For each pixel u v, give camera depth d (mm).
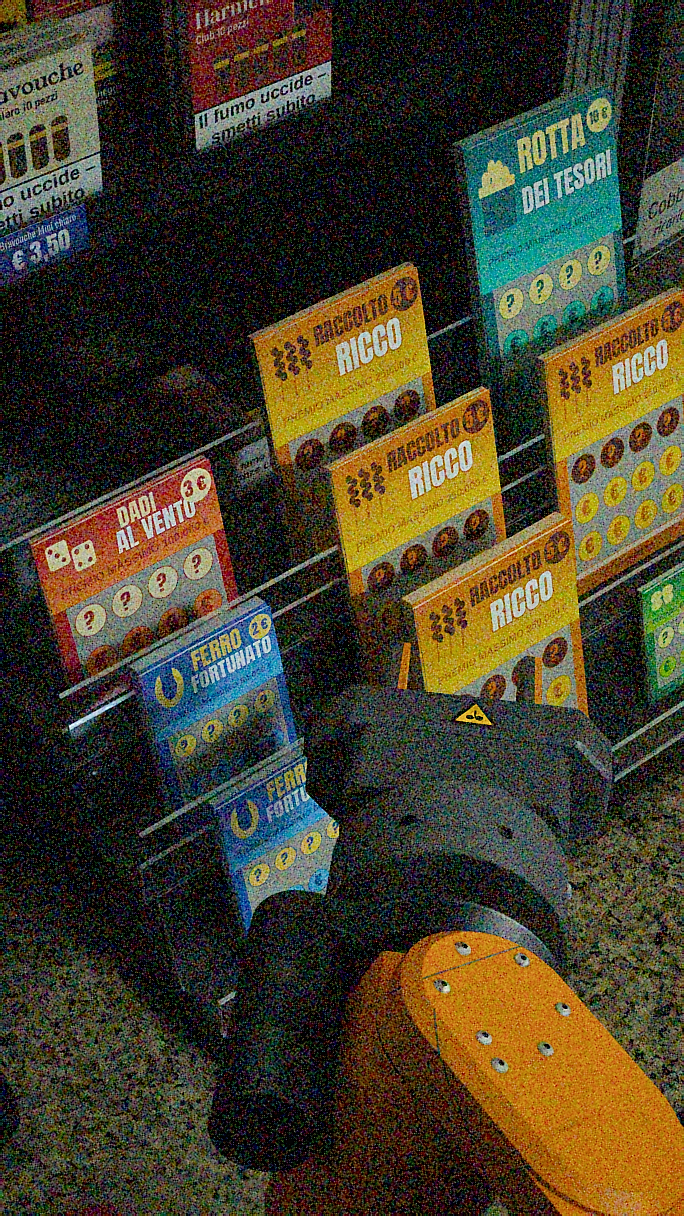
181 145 1029
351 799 728
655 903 1041
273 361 965
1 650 996
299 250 1404
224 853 937
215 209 1382
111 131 1041
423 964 589
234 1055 598
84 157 976
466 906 644
